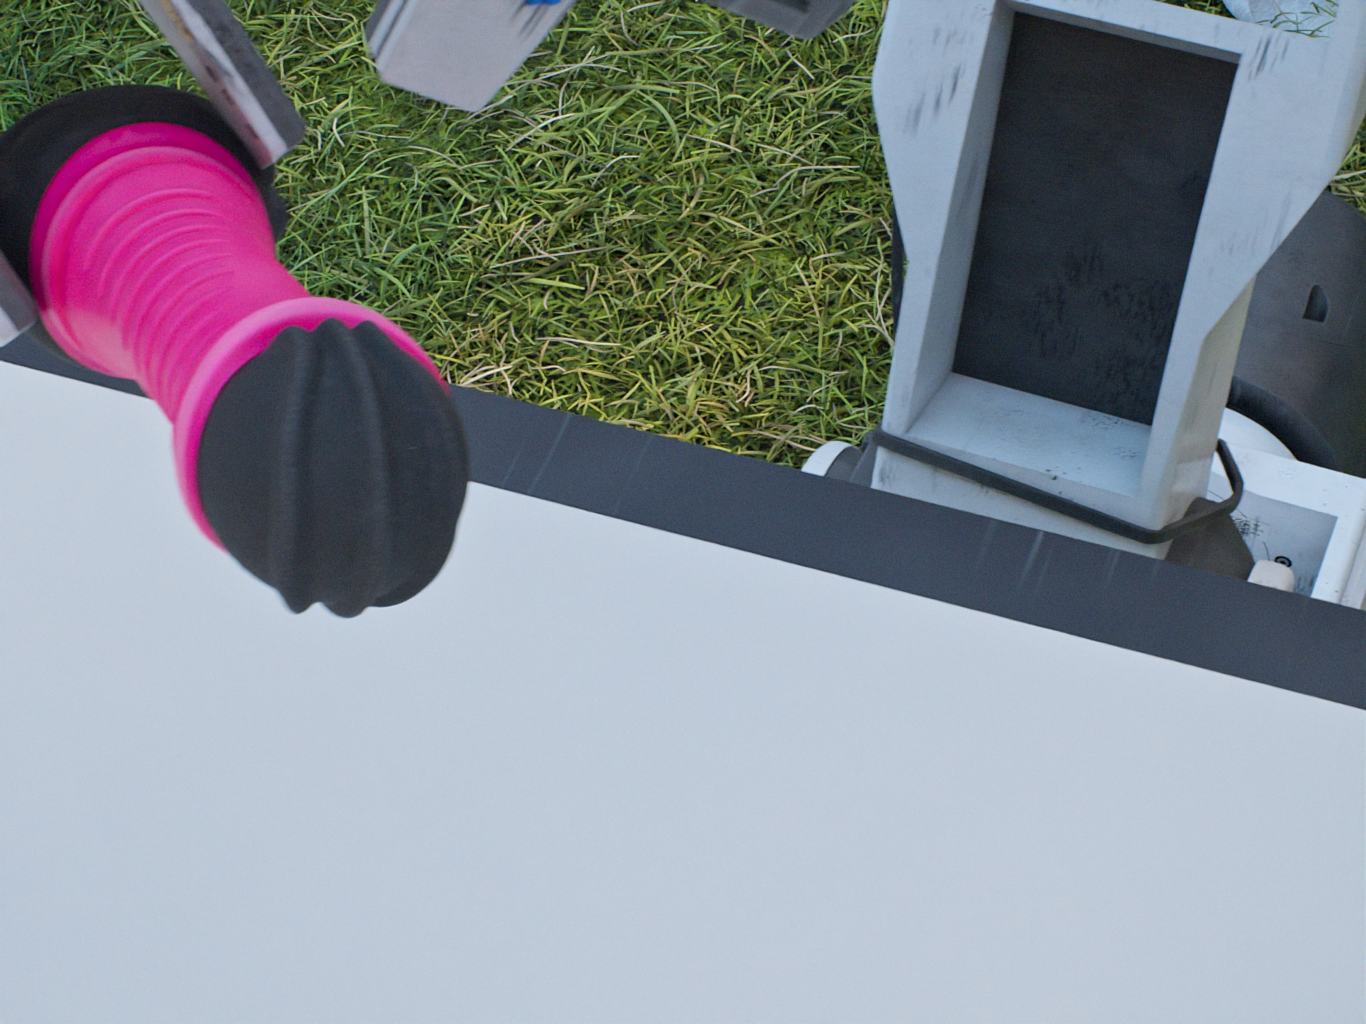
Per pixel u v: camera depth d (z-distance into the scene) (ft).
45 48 7.340
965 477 3.526
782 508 2.569
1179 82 3.438
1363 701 2.427
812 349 6.657
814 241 6.856
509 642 2.481
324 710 2.446
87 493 2.594
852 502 2.571
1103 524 3.488
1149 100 3.459
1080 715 2.417
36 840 2.380
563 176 6.958
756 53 7.239
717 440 6.508
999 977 2.274
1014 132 3.533
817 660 2.459
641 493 2.585
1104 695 2.428
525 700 2.445
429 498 1.576
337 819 2.382
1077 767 2.387
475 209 6.887
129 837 2.379
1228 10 7.271
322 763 2.415
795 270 6.804
